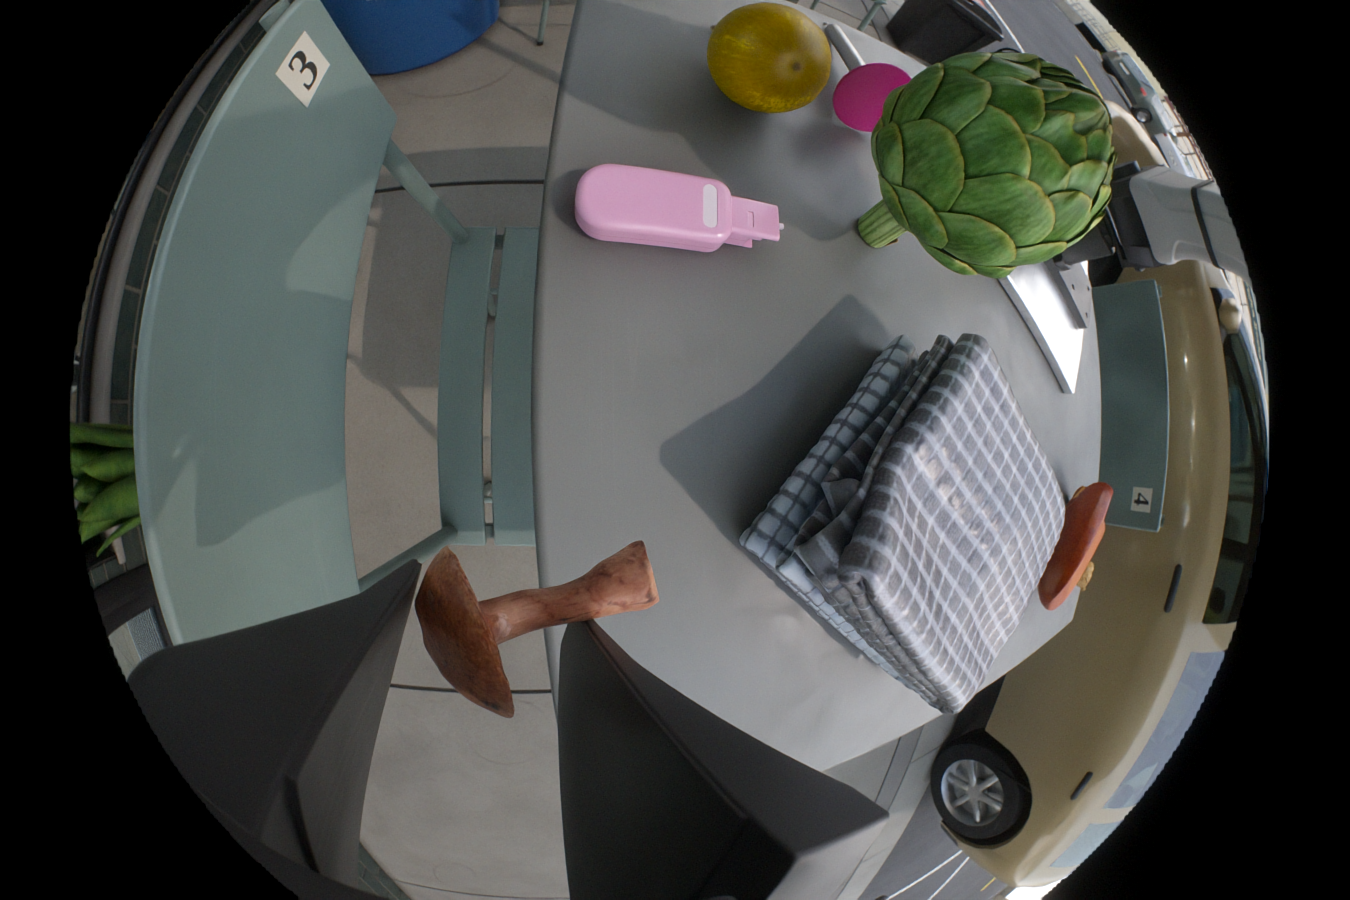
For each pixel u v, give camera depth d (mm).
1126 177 121
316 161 134
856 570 119
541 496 167
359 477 767
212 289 89
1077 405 282
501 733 850
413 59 679
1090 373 294
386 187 749
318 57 96
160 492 66
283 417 145
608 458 173
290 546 145
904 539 129
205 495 92
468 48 763
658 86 172
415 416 800
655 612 180
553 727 885
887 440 151
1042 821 577
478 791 827
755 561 191
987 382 153
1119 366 352
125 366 282
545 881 869
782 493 180
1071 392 261
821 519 156
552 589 83
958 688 139
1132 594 649
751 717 195
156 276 55
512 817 850
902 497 135
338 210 166
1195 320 450
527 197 842
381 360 775
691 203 158
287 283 138
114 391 247
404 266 778
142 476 57
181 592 68
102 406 203
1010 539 152
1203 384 447
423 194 289
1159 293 271
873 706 219
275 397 139
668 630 181
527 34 803
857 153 204
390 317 776
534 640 873
